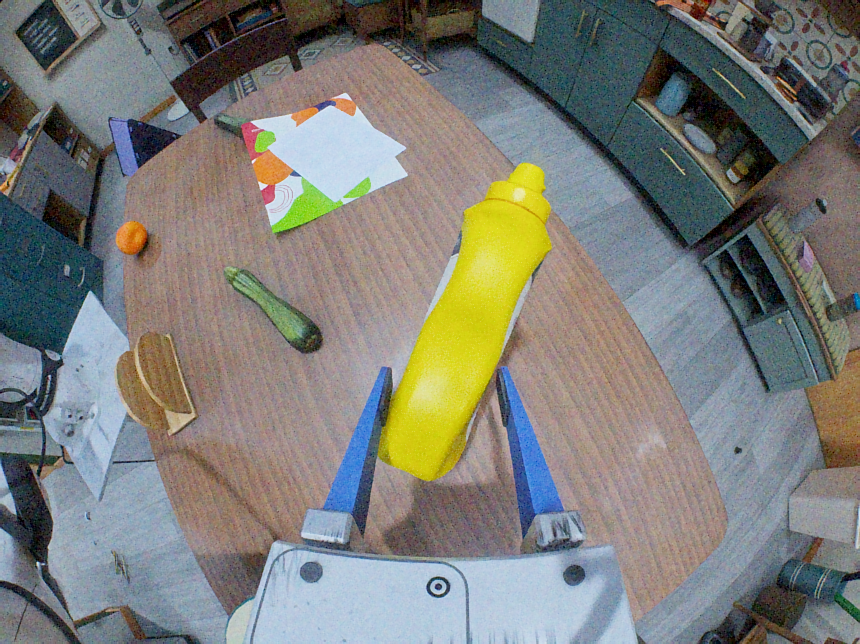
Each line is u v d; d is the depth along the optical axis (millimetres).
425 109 502
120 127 1196
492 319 150
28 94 688
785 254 743
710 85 647
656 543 301
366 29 1590
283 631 54
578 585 64
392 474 344
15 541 84
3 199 545
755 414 1006
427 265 413
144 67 1345
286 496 337
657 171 1106
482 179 451
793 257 726
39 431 850
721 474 951
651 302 1172
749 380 1052
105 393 430
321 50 1772
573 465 339
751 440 975
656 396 356
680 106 895
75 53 801
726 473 949
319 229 435
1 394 209
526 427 132
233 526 324
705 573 824
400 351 384
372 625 58
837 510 511
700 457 328
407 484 341
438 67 1625
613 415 353
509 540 318
